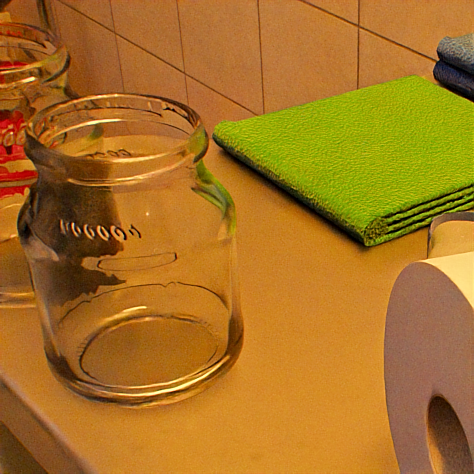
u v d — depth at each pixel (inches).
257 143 24.13
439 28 40.92
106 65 65.44
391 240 22.12
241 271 20.69
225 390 17.48
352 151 24.07
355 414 17.14
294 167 23.21
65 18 67.11
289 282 20.45
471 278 11.68
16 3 71.99
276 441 16.47
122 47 62.75
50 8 63.67
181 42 57.10
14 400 17.30
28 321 18.83
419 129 25.37
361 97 26.85
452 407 12.43
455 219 20.99
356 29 44.95
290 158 23.54
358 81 46.31
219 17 53.09
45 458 17.28
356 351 18.63
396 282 13.70
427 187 22.75
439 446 13.64
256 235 21.93
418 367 13.45
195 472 15.79
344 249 21.67
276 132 24.67
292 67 49.87
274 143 24.15
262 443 16.41
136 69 62.55
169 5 56.45
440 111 26.41
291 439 16.53
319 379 17.88
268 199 23.33
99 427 16.53
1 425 23.49
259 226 22.27
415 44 42.38
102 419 16.70
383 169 23.37
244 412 17.02
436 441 13.63
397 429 14.95
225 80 55.17
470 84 28.72
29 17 71.33
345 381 17.87
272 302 19.81
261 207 22.99
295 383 17.74
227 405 17.15
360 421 17.00
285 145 24.10
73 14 65.98
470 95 28.93
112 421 16.67
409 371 13.87
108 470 15.74
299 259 21.22
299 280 20.54
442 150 24.43
